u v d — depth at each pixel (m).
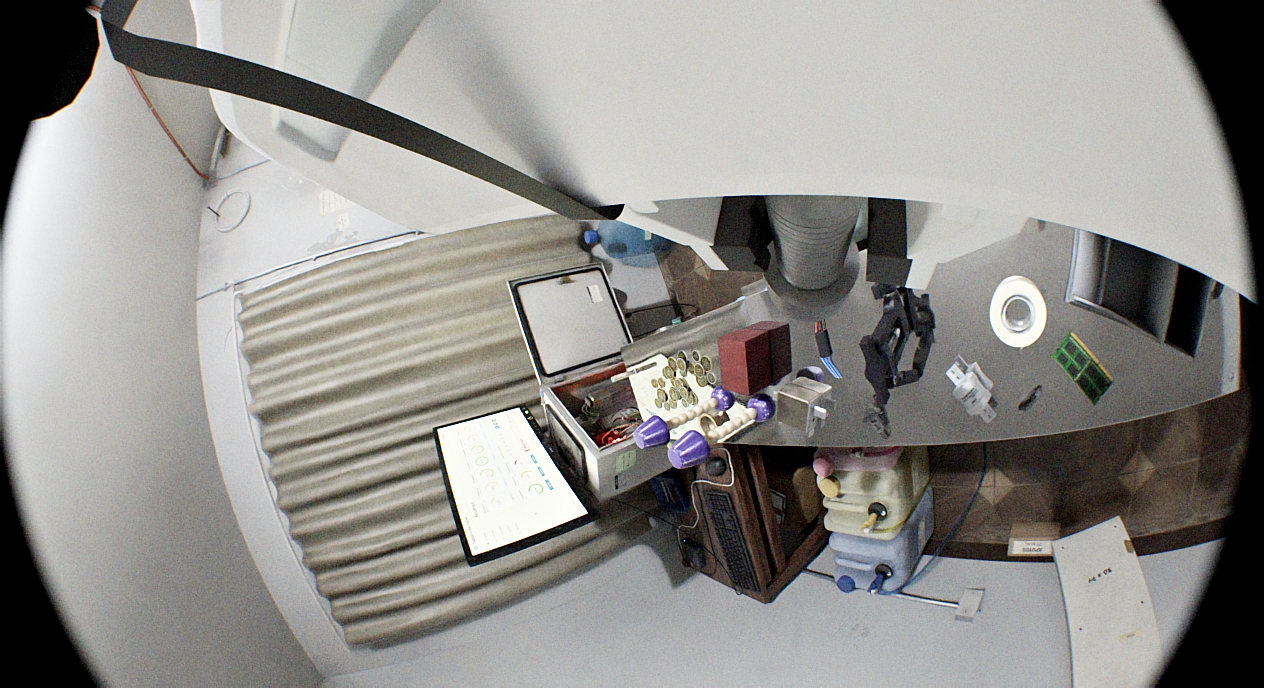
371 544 1.095
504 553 0.717
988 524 0.738
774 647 0.855
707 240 0.076
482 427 1.146
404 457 1.265
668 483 1.437
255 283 1.099
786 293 0.096
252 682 0.379
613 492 0.992
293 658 0.704
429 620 1.113
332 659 0.879
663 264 2.081
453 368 1.455
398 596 1.093
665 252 2.036
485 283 1.531
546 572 1.421
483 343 1.470
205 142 0.843
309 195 1.276
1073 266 0.128
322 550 0.995
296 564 0.904
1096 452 0.385
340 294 1.252
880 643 0.656
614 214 0.060
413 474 1.281
